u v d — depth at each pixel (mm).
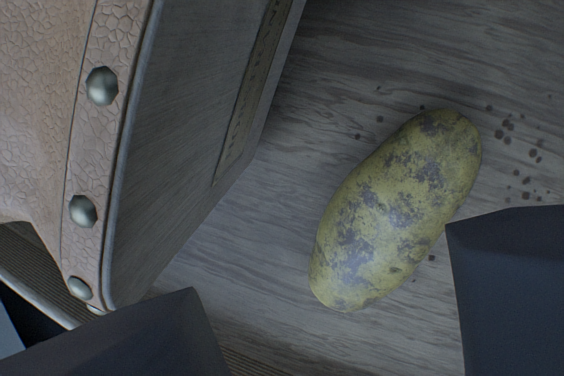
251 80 128
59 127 66
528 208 52
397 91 176
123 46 56
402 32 168
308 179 203
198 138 99
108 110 59
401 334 205
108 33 55
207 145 109
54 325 677
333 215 172
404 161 152
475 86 162
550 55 145
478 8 152
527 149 160
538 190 162
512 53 152
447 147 146
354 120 187
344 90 185
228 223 227
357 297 175
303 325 226
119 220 69
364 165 166
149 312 52
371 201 158
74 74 61
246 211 221
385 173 155
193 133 93
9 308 748
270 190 212
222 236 231
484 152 168
